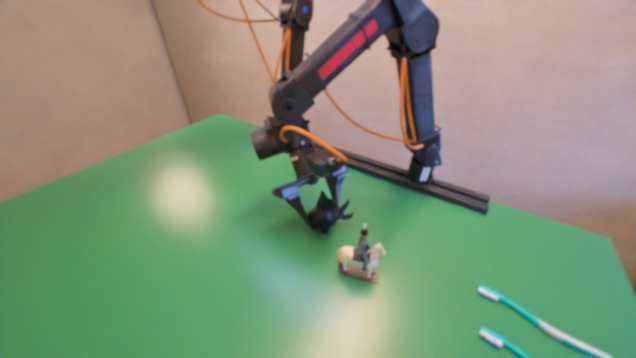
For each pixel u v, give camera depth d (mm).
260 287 432
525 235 525
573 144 770
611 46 631
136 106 1688
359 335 370
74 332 374
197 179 687
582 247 499
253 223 553
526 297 417
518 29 709
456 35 795
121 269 460
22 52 1198
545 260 475
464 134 931
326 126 1282
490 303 409
